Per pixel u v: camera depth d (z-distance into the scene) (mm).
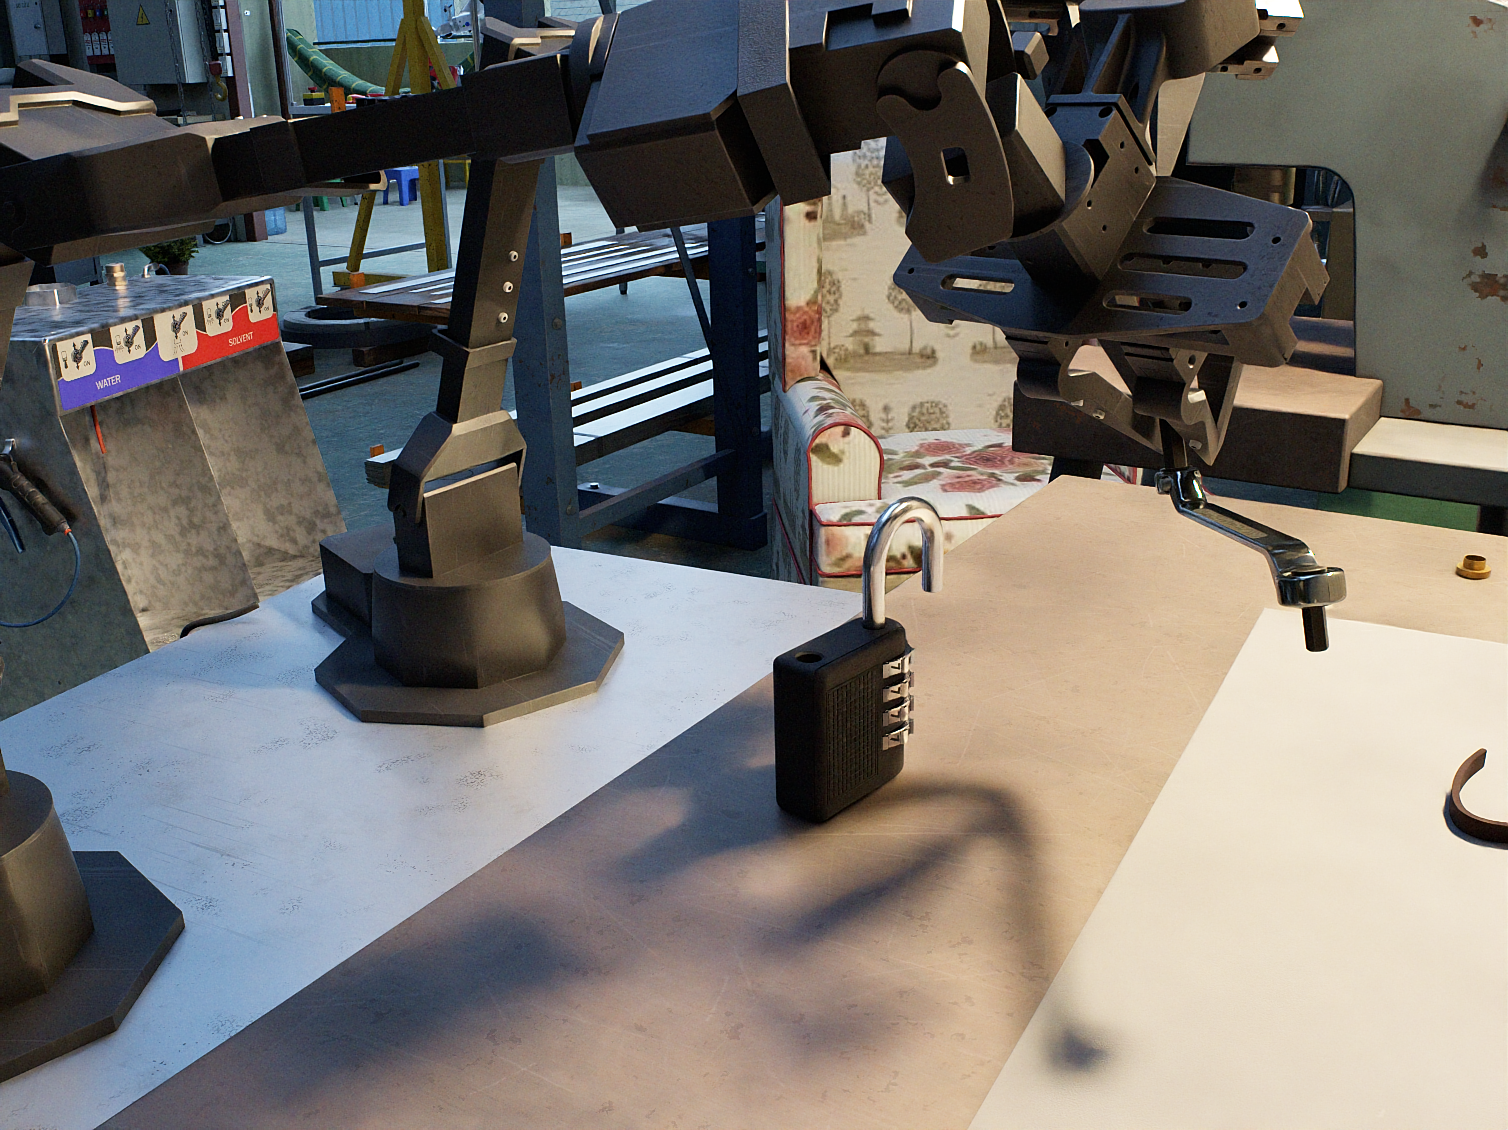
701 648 1060
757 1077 406
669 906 488
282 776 889
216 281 2004
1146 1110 384
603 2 2658
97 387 1723
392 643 991
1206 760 568
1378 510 2172
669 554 3385
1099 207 463
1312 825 519
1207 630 698
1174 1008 424
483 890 500
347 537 1152
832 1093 399
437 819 835
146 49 9023
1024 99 438
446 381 947
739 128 418
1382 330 1125
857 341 2748
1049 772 569
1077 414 1146
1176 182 475
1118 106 460
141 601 2016
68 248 489
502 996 444
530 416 2739
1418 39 1049
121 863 779
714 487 3879
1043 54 453
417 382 5204
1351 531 829
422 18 5697
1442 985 429
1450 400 1114
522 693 973
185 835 824
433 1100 400
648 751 909
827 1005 436
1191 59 469
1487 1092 385
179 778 889
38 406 1671
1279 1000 426
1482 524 1173
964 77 395
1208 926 463
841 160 2696
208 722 964
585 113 421
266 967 702
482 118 443
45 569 1752
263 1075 411
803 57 403
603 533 3542
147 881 761
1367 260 1116
